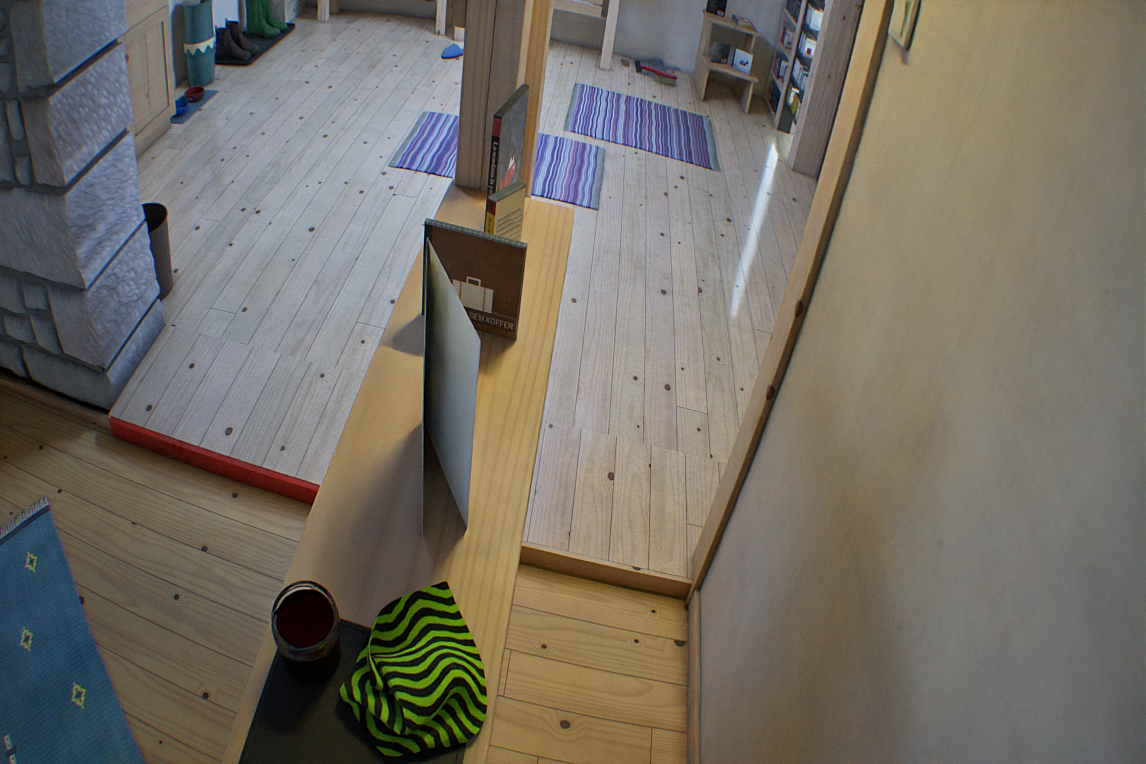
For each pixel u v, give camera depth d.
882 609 0.804
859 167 1.080
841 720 0.851
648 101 4.134
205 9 3.351
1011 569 0.537
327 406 2.073
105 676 1.409
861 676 0.823
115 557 1.645
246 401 2.032
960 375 0.695
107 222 1.754
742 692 1.305
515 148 1.067
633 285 2.733
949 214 0.750
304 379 2.133
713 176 3.558
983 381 0.641
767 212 3.394
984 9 0.649
